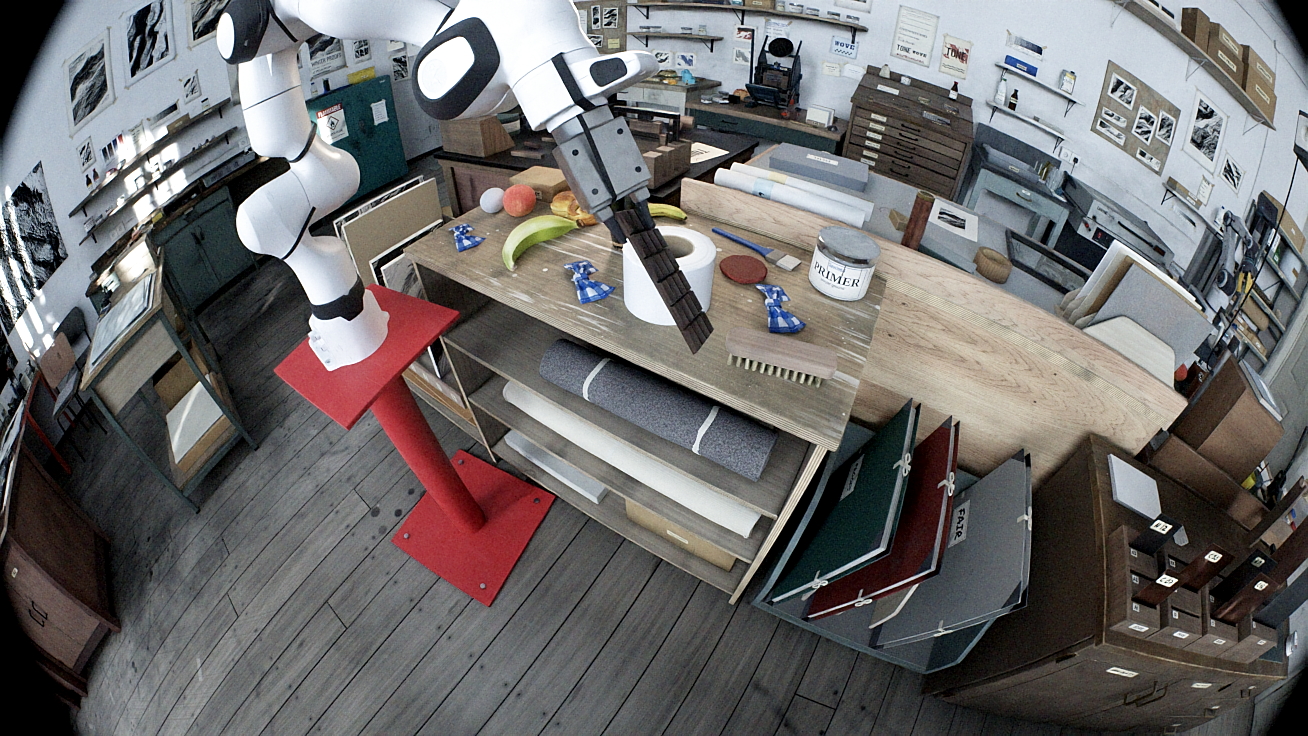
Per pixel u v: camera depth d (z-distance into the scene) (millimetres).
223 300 2259
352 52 2797
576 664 1042
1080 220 1756
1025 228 2514
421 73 302
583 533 1354
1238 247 1135
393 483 1412
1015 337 786
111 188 1080
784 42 2446
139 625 567
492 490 1427
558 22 293
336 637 952
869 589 820
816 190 1039
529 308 749
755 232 1010
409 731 799
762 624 1151
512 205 957
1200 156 1138
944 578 875
